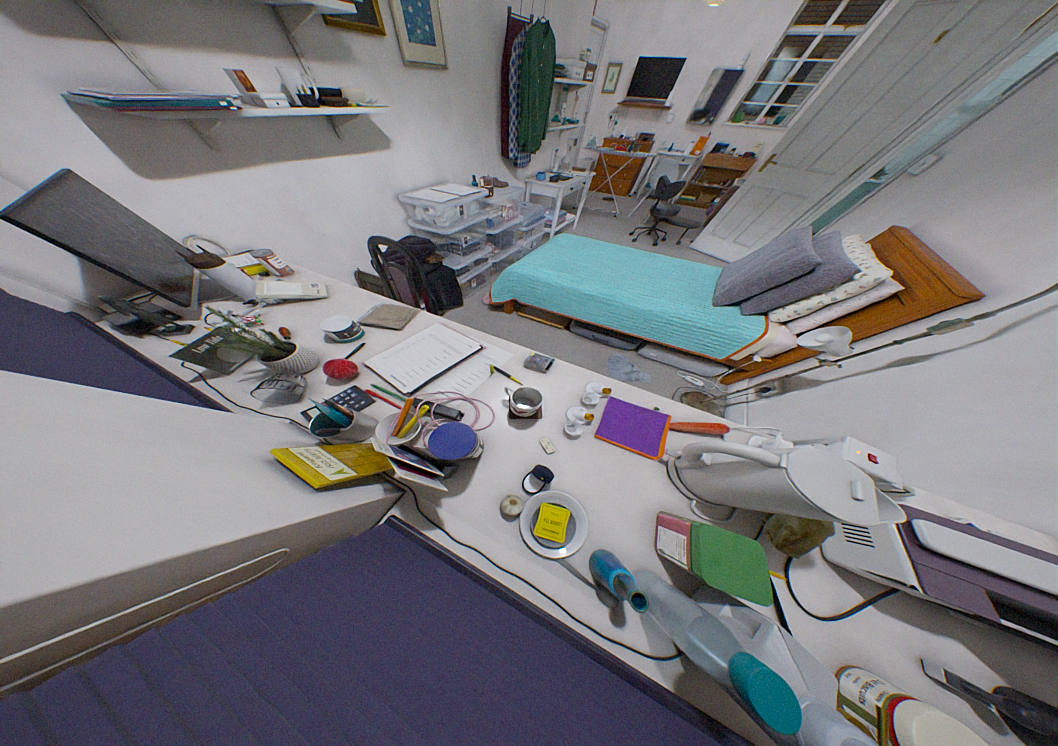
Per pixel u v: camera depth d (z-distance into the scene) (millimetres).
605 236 3233
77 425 208
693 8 2865
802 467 306
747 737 300
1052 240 717
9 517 121
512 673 214
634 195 4601
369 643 180
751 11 2736
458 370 660
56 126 620
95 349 506
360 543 288
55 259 672
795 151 2055
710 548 338
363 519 368
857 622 372
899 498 494
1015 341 659
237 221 971
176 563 145
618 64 3444
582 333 1837
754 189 2369
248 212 981
